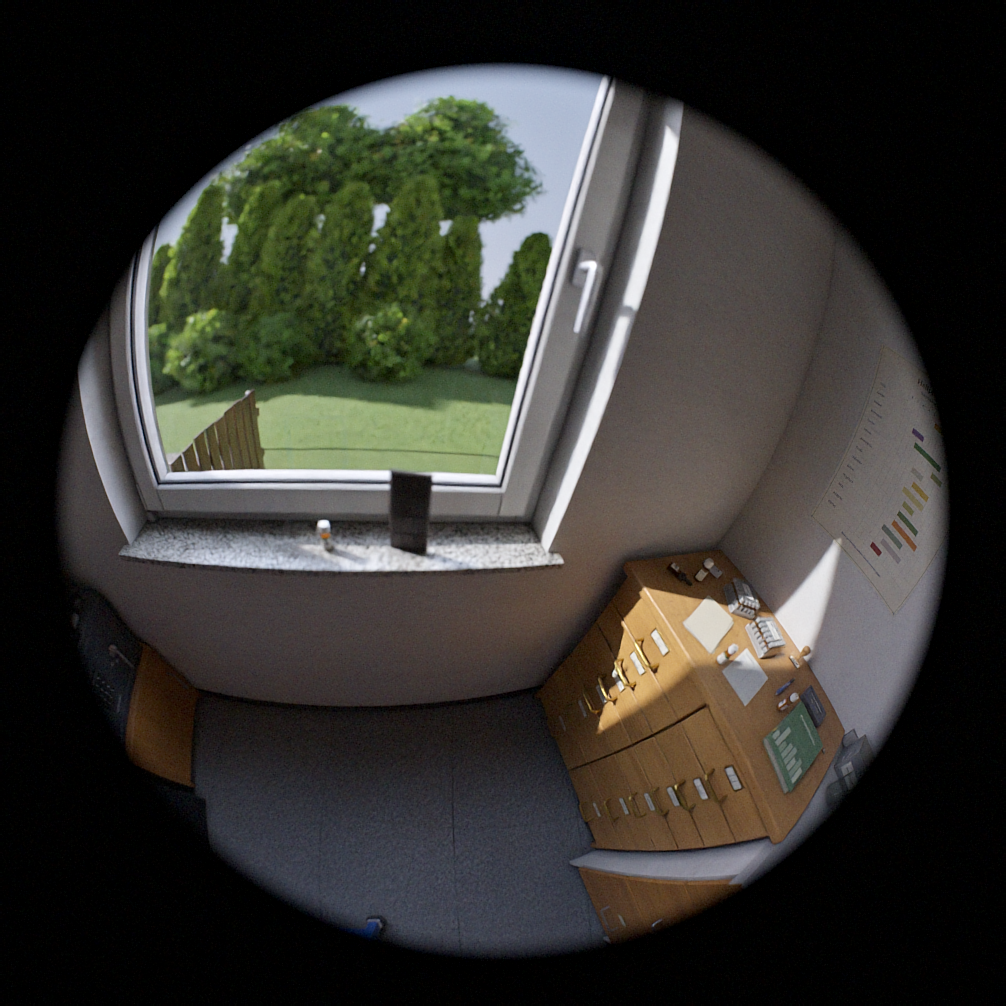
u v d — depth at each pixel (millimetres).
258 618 563
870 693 271
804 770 247
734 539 861
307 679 787
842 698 361
